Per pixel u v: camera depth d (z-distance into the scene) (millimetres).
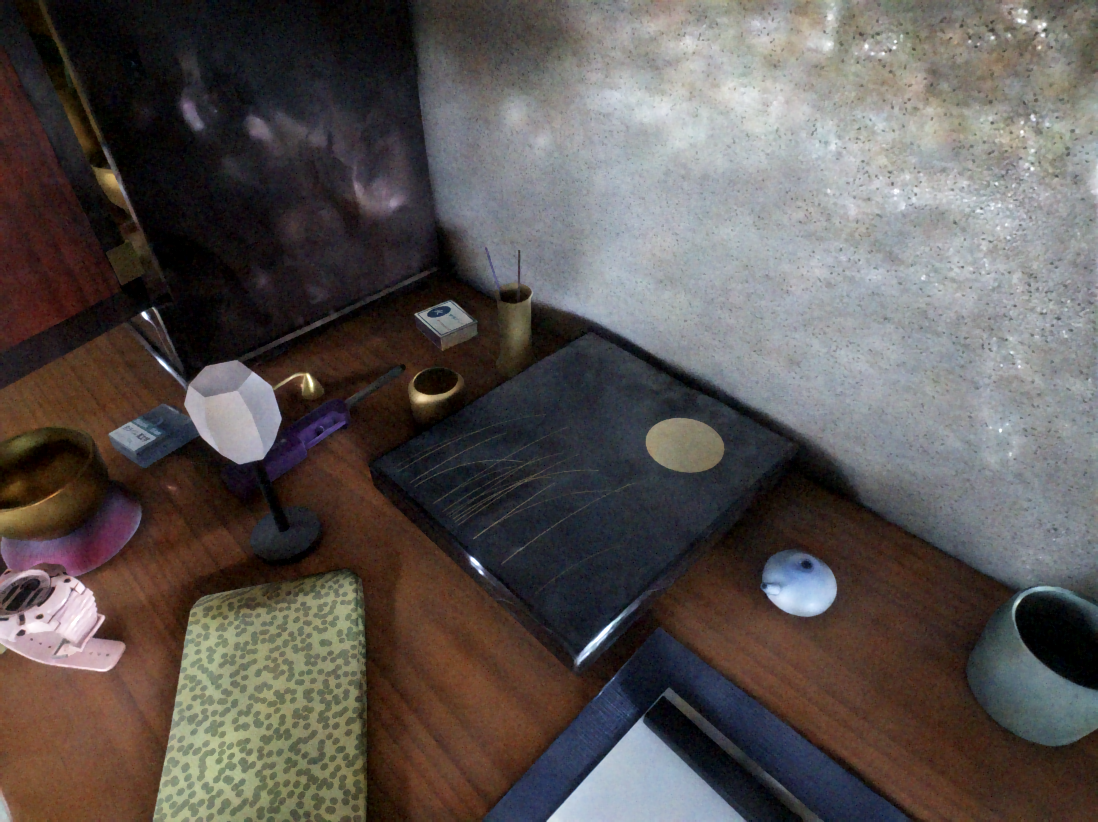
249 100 613
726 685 464
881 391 522
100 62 523
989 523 511
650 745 434
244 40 588
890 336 496
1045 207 391
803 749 432
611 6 528
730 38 474
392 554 551
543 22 582
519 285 653
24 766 431
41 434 543
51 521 498
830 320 524
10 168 498
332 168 702
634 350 701
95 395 704
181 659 485
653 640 489
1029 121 377
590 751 432
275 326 740
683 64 508
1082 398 425
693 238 579
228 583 532
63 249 547
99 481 525
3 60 473
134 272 605
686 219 575
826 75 441
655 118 548
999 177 400
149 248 613
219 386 445
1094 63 347
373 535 566
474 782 422
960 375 473
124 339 778
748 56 471
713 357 628
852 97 436
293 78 632
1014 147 388
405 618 507
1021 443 466
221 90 593
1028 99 373
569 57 580
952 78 393
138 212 590
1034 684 405
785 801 409
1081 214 381
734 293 576
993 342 447
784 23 444
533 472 555
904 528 568
